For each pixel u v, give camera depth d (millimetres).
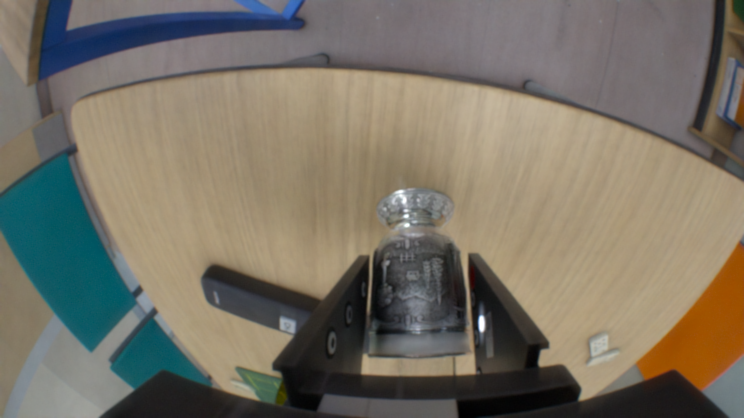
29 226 230
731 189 134
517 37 689
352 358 83
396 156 159
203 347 353
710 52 503
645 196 154
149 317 579
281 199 182
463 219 179
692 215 156
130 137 160
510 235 184
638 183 150
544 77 744
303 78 137
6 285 481
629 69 664
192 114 150
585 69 703
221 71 139
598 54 665
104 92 140
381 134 152
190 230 208
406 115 145
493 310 73
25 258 221
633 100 721
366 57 771
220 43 746
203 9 670
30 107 648
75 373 983
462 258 198
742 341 221
